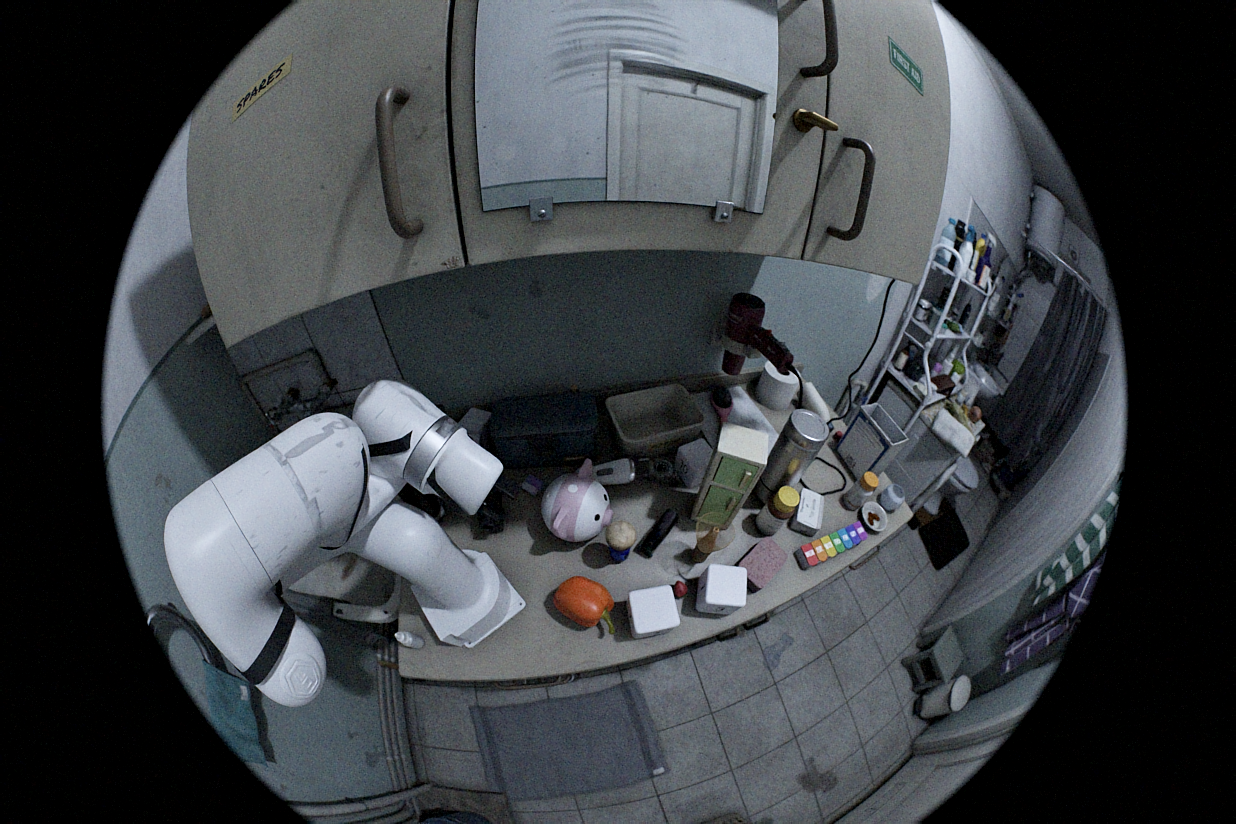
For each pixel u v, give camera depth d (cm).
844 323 84.8
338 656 52.6
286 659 7.0
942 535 119.2
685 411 72.7
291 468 12.2
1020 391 106.6
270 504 9.8
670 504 59.4
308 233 13.1
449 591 30.8
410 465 23.3
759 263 65.1
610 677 93.5
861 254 25.5
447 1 5.5
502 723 73.9
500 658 36.5
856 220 19.3
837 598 109.7
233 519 7.0
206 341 28.0
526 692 86.2
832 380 103.6
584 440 61.3
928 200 20.8
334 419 16.9
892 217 22.5
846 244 24.4
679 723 77.5
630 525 45.9
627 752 68.2
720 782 53.9
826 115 15.1
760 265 65.5
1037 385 84.0
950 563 103.9
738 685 87.4
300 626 10.0
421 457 23.4
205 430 28.0
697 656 99.1
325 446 15.0
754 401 83.4
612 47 10.9
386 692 63.5
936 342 110.3
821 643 94.6
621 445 64.4
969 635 48.5
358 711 45.0
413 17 5.5
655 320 69.9
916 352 111.1
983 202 52.6
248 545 7.4
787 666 90.0
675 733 74.2
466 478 25.3
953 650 50.9
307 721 22.2
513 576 47.4
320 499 13.7
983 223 60.3
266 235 11.1
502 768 57.8
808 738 61.1
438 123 12.2
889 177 19.0
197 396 25.5
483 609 36.5
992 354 151.3
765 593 44.8
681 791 52.8
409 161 13.3
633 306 66.2
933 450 80.5
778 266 66.5
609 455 68.6
